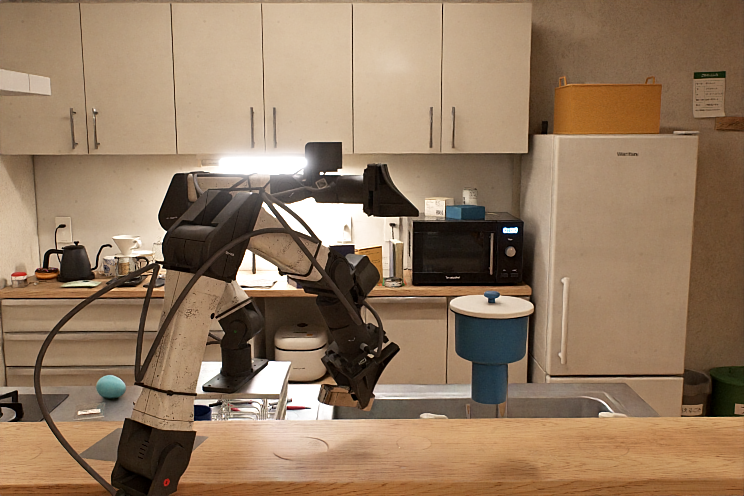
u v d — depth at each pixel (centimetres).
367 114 310.6
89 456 121.2
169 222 150.3
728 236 353.4
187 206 149.7
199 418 152.7
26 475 114.6
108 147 311.2
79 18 303.1
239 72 307.2
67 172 343.7
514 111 311.2
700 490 113.4
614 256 287.7
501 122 311.9
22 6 302.0
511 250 309.8
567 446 124.7
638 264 288.3
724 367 350.6
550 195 290.5
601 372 294.8
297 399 189.3
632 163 282.3
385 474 114.6
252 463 118.6
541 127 344.3
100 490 112.0
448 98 310.0
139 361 93.3
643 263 288.3
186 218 97.7
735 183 349.6
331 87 308.7
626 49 339.4
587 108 294.6
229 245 92.2
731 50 340.2
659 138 281.0
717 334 360.7
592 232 286.1
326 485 112.4
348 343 121.4
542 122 330.9
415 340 315.5
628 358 294.1
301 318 355.2
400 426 133.4
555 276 288.6
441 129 312.1
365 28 305.2
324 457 120.7
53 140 310.4
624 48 339.3
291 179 144.1
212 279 93.9
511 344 116.8
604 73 340.9
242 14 303.7
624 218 285.5
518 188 348.5
